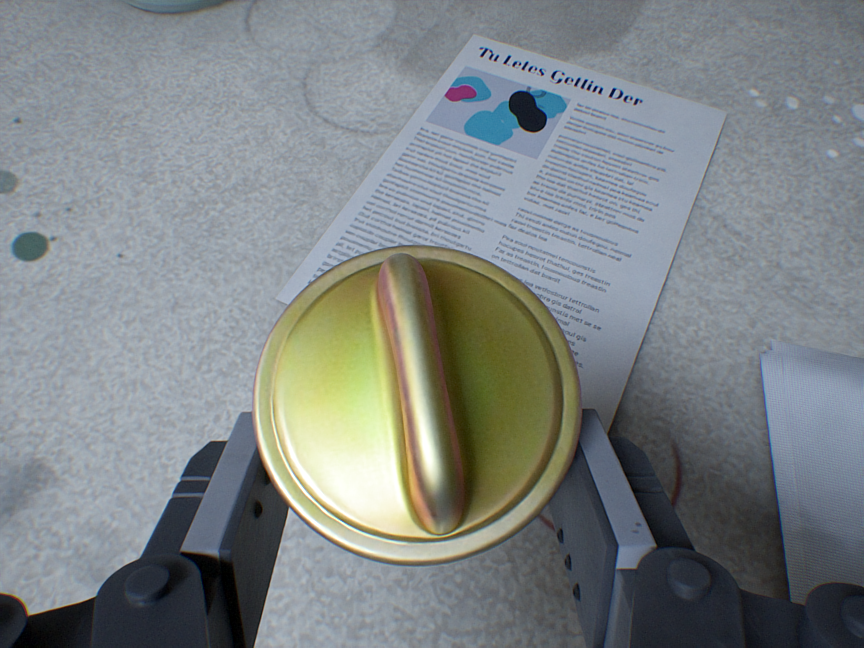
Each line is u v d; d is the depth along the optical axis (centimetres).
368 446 10.2
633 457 11.4
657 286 25.5
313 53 33.0
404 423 9.5
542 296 25.2
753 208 27.9
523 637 19.0
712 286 25.7
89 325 24.4
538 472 10.3
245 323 24.5
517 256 26.2
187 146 29.4
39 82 31.6
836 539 20.0
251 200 27.8
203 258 26.1
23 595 19.5
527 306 11.3
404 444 9.9
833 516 20.4
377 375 10.5
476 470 10.1
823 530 20.2
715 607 7.9
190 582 8.3
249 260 26.1
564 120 30.4
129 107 30.7
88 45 33.1
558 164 28.9
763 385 23.0
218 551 8.9
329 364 10.6
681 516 20.9
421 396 9.3
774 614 8.5
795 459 21.4
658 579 8.3
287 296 25.0
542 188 28.1
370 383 10.4
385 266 10.4
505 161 29.0
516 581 19.8
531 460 10.3
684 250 26.6
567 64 32.5
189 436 22.2
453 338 10.8
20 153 29.1
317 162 29.0
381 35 33.8
